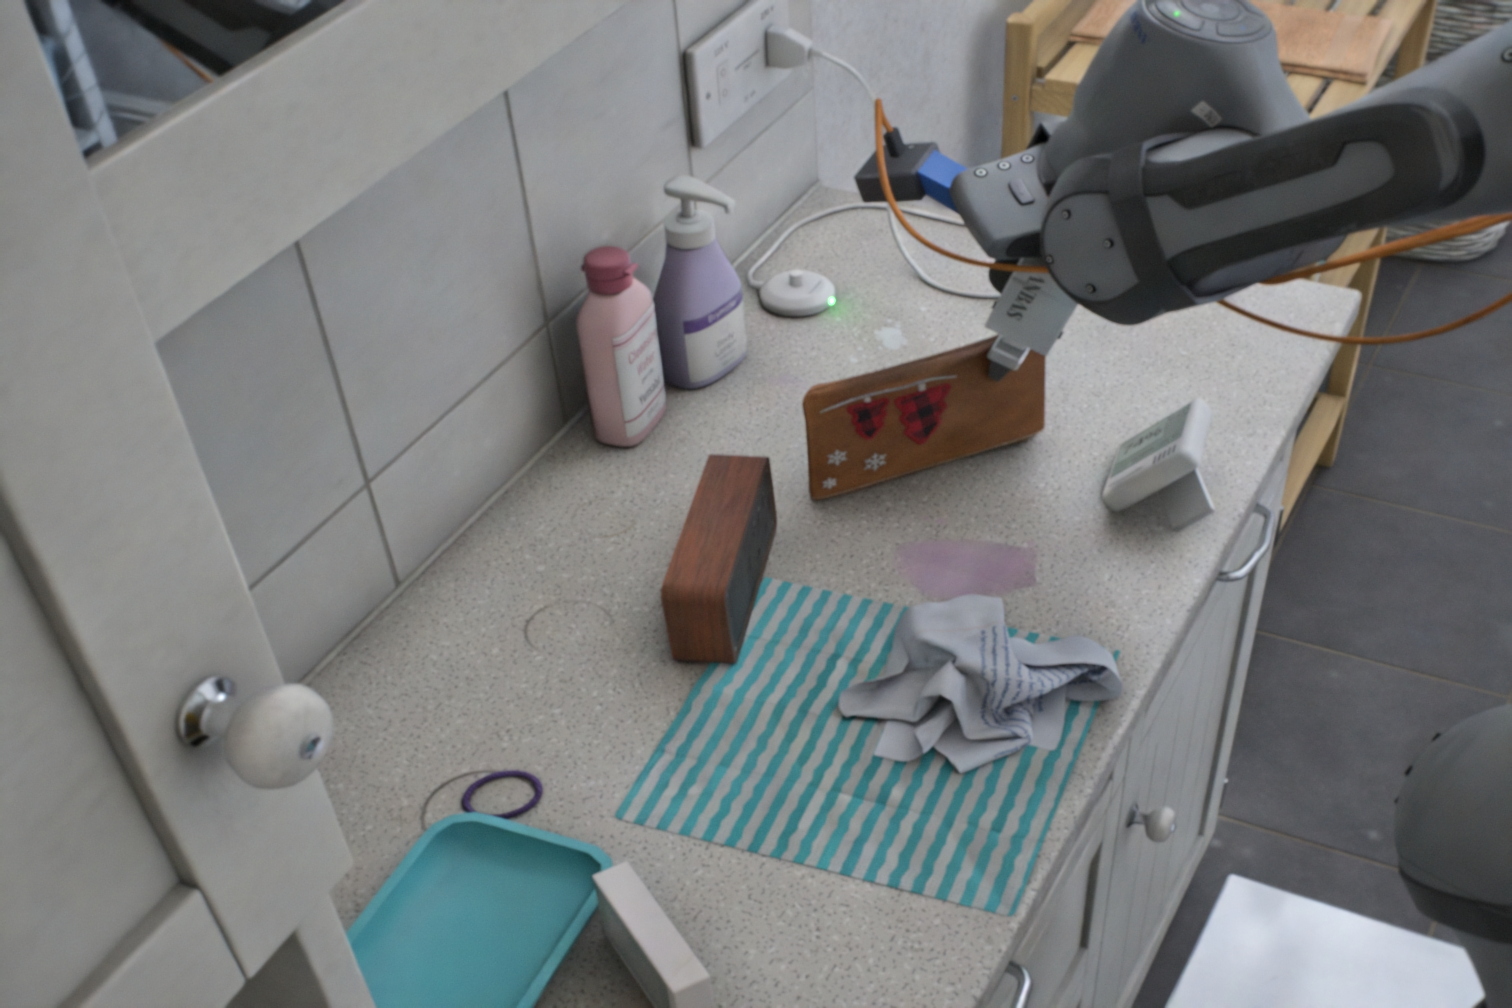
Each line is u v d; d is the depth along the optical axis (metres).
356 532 1.137
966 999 0.940
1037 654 1.089
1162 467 1.182
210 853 0.498
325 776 1.074
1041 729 1.080
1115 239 0.934
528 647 1.154
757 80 1.406
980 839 1.019
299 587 1.102
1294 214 0.865
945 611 1.099
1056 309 1.143
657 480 1.280
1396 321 2.843
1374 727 2.184
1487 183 0.811
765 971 0.957
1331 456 2.551
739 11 1.356
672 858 1.018
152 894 0.492
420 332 1.131
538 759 1.079
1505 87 0.794
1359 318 2.376
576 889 0.999
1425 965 1.080
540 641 1.157
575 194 1.243
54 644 0.429
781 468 1.286
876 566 1.202
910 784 1.053
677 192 1.261
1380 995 1.065
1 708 0.420
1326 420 2.431
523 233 1.200
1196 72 0.978
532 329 1.248
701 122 1.348
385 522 1.162
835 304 1.445
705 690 1.114
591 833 1.034
